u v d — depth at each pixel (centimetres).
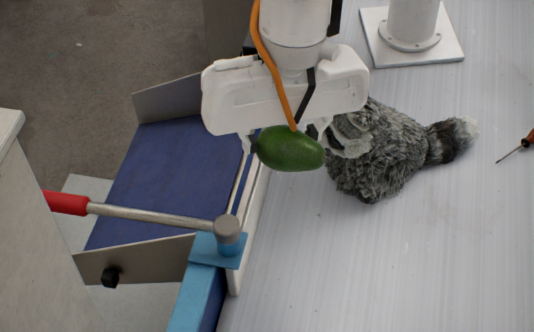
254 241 109.5
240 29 143.1
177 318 89.0
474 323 99.5
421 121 124.4
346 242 108.8
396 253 107.3
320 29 72.6
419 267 105.6
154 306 161.6
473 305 101.3
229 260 93.5
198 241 95.6
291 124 81.1
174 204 121.3
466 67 132.8
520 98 127.2
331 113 83.8
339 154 106.0
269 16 71.6
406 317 100.5
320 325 100.1
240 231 91.8
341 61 79.7
